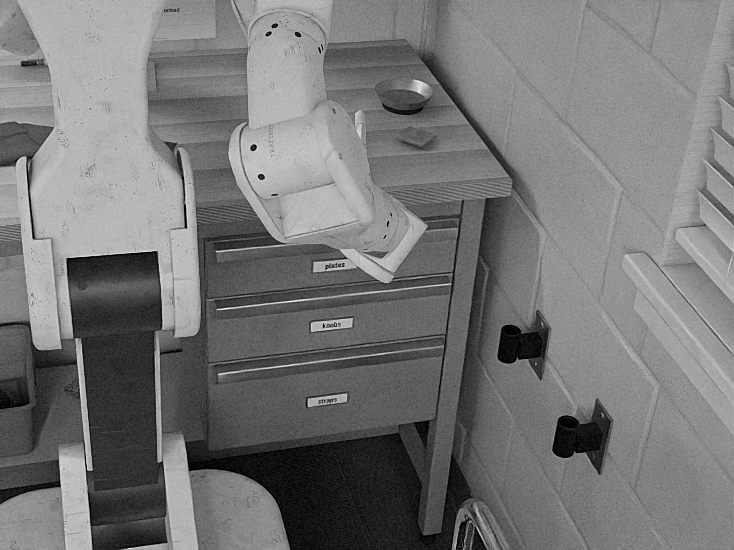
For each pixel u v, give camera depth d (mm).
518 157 2083
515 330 2042
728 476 1537
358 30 2445
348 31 2441
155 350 1669
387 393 2243
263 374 2102
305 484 2635
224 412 2160
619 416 1809
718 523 1565
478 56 2214
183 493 1847
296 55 1321
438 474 2398
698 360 1503
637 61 1646
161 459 1829
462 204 2054
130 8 1417
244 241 1964
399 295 2088
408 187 1970
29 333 2519
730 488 1529
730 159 1511
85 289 1555
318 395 2199
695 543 1628
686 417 1617
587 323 1883
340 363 2136
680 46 1536
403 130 2111
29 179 1522
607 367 1831
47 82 2211
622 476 1827
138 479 1838
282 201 1386
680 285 1608
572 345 1946
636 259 1655
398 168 2021
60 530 1972
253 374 2096
